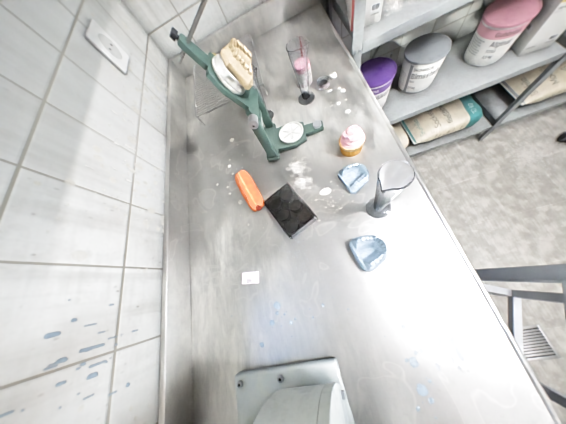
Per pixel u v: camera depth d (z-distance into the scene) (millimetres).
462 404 273
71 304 270
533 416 250
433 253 338
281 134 497
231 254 462
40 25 339
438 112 1079
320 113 509
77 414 245
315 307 370
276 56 638
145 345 346
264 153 526
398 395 296
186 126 671
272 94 588
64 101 339
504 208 1055
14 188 252
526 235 992
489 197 1091
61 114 329
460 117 1040
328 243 399
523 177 1071
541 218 994
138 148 463
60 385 239
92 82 401
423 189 374
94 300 296
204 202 540
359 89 493
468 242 1058
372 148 433
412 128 1140
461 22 825
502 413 259
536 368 847
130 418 295
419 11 510
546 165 1055
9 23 298
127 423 290
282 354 363
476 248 1040
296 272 401
